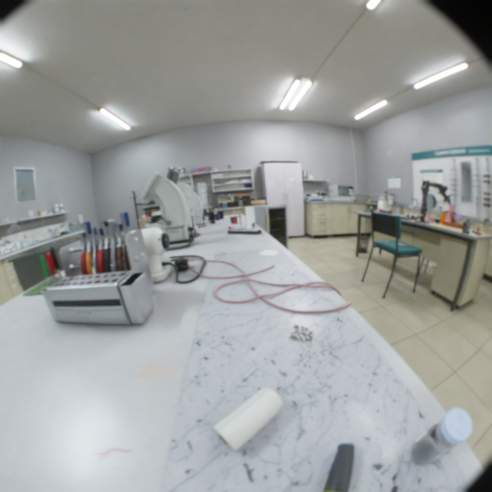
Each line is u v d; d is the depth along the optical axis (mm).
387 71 1183
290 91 2435
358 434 90
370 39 740
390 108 2180
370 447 74
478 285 806
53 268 290
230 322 282
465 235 747
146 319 306
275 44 1278
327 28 819
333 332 225
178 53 1384
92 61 1040
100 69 1244
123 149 4062
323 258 2790
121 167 4222
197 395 160
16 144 1646
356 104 2476
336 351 191
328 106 2836
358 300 1526
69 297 267
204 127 3940
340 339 209
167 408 145
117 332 268
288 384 162
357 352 180
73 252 345
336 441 91
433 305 1110
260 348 221
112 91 1821
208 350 226
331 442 92
